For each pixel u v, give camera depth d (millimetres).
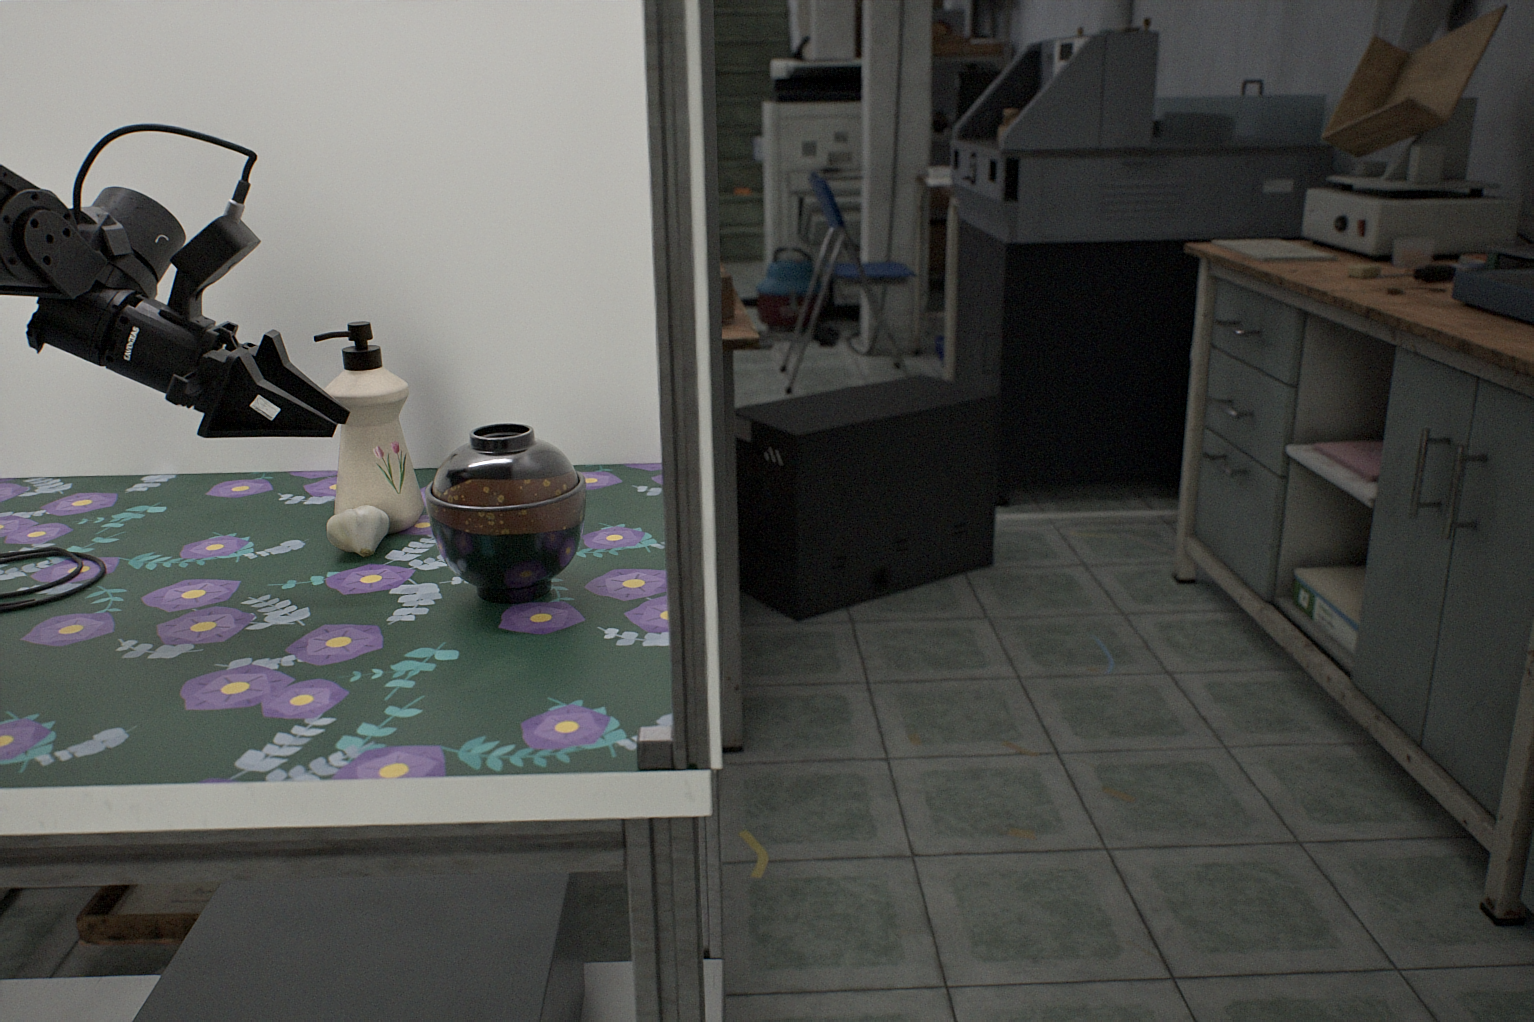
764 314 5983
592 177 1190
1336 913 1823
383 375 1063
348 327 1053
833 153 6078
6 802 702
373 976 1115
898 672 2588
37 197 803
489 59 1157
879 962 1739
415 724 762
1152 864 1944
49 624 915
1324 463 2343
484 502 885
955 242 4614
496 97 1167
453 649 862
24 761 728
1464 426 1869
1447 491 1918
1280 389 2480
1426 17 2792
